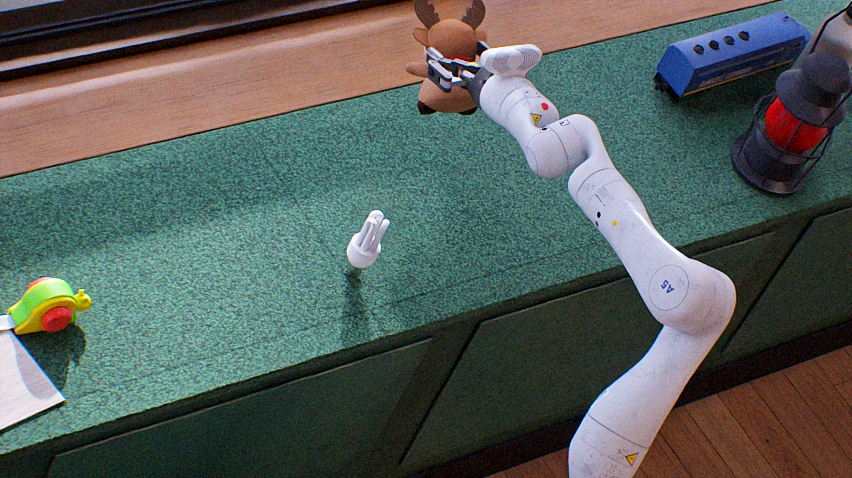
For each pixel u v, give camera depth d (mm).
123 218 3282
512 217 3561
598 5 3975
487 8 3865
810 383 4405
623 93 3846
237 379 3165
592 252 3573
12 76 3379
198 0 3596
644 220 3091
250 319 3243
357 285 3356
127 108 3424
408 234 3459
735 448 4226
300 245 3367
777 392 4358
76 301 3094
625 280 3667
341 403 3430
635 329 3846
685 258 3025
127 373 3105
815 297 4207
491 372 3651
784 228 3888
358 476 3689
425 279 3411
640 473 4105
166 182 3355
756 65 3932
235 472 3409
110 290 3188
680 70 3828
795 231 3926
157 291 3216
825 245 4036
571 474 3067
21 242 3188
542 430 3966
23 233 3200
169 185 3354
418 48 3739
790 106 3699
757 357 4272
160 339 3163
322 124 3547
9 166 3270
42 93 3384
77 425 3022
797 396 4370
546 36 3872
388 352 3390
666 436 4185
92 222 3257
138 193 3322
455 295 3411
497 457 3934
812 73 3675
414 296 3381
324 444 3508
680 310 3000
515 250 3516
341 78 3629
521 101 3290
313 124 3540
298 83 3587
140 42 3496
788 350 4337
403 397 3553
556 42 3871
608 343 3827
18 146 3300
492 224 3536
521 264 3501
